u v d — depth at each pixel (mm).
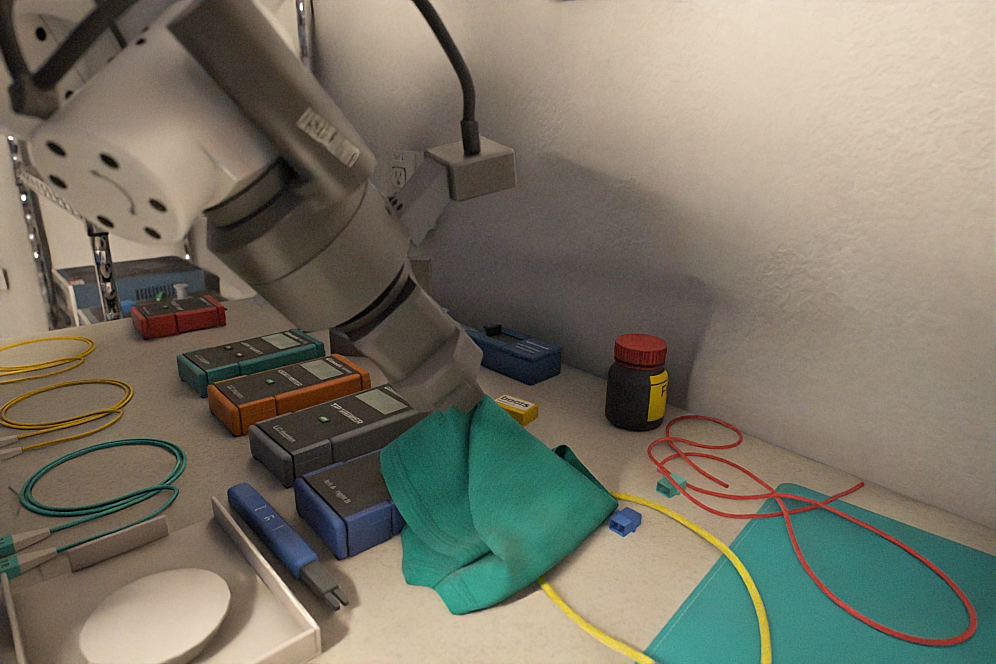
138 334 867
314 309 330
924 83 461
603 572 428
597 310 740
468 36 810
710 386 647
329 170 283
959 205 460
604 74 667
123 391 690
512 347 743
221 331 885
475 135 356
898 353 510
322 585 394
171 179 250
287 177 300
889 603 400
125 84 250
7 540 434
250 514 458
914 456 516
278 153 295
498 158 359
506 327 870
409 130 947
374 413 581
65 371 737
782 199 554
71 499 497
